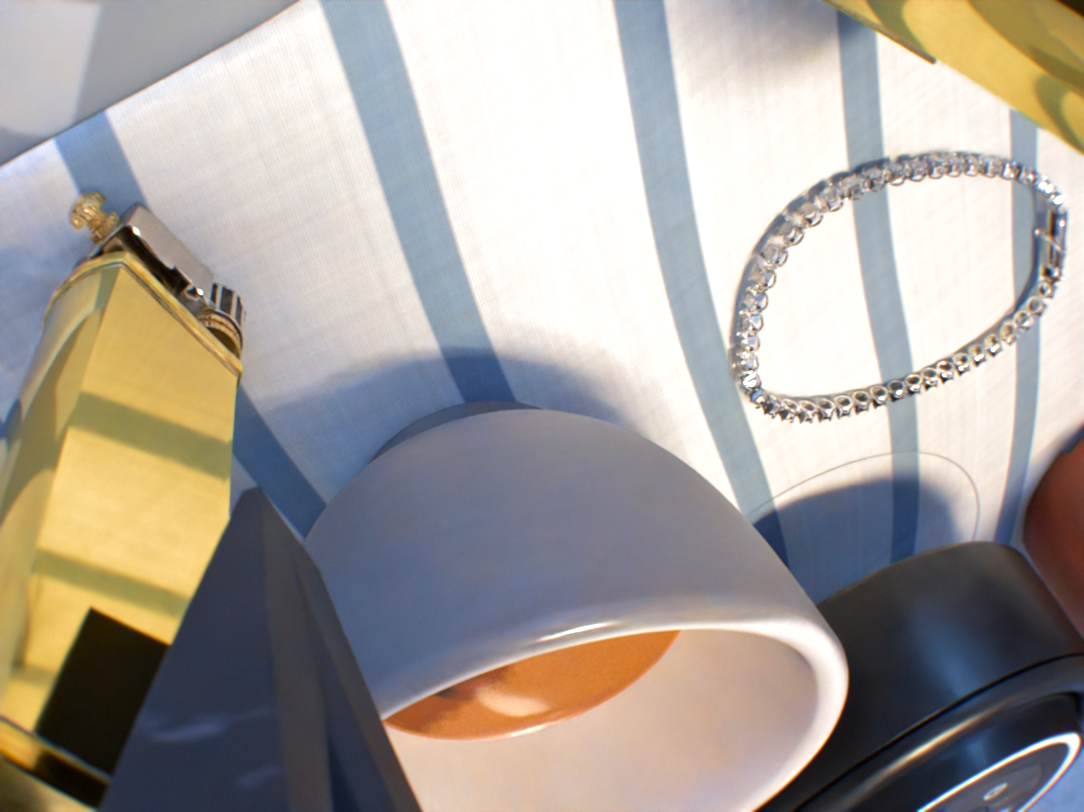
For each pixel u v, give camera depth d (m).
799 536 0.181
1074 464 0.188
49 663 0.053
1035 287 0.156
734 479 0.165
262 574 0.058
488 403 0.139
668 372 0.145
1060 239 0.142
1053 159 0.137
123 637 0.062
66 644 0.056
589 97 0.113
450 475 0.106
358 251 0.119
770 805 0.142
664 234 0.129
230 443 0.094
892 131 0.127
